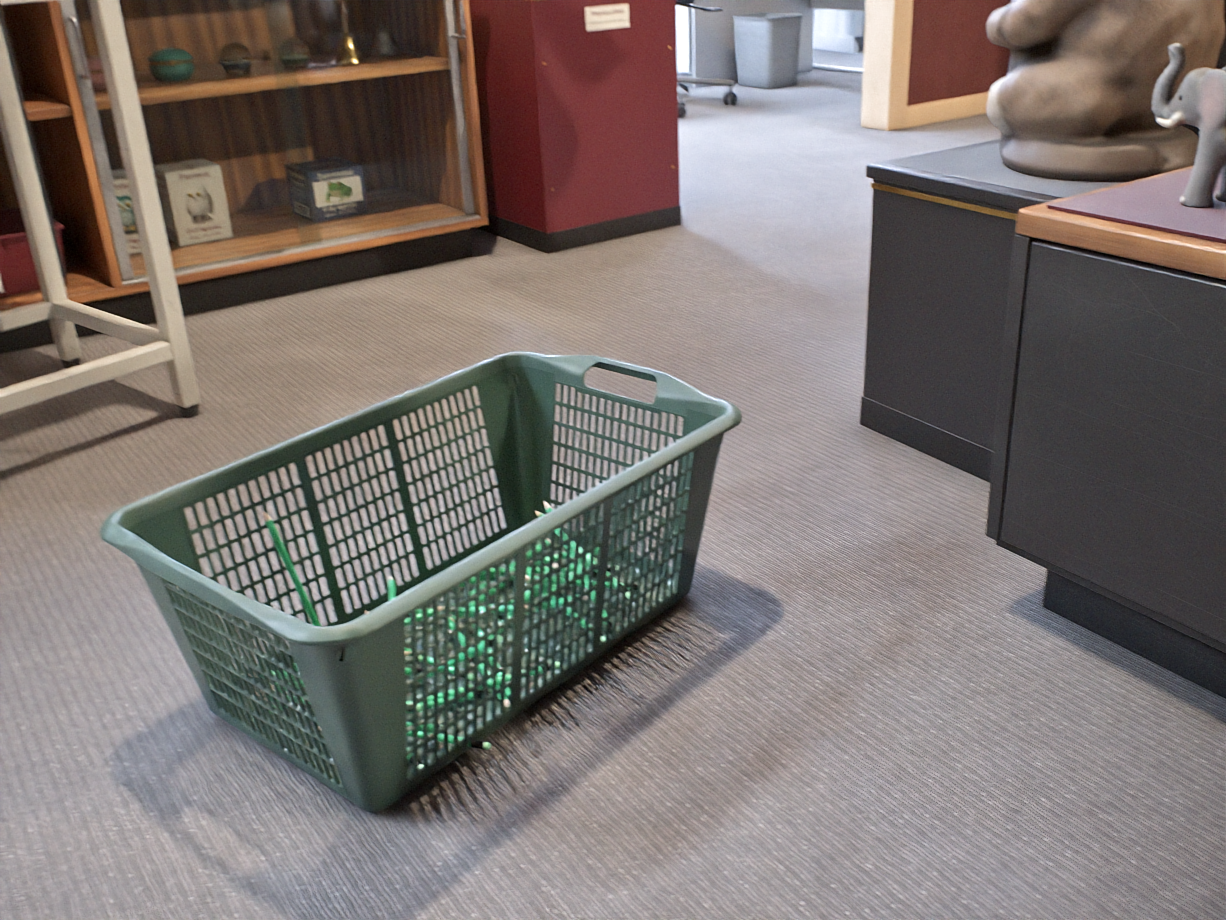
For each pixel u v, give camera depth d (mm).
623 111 2852
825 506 1614
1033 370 1223
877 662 1281
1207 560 1116
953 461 1705
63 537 1628
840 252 2760
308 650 982
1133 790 1083
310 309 2535
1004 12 1556
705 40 5254
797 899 983
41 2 2216
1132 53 1460
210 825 1094
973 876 997
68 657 1358
